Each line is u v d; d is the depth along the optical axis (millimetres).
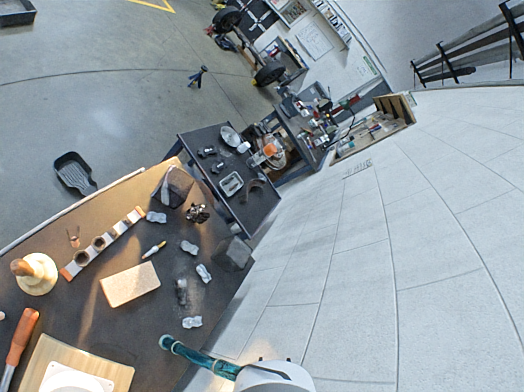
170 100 1997
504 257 219
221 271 570
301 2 4224
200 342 426
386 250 491
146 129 1642
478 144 522
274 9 4611
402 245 463
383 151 1190
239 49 4255
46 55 996
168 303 418
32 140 862
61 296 257
